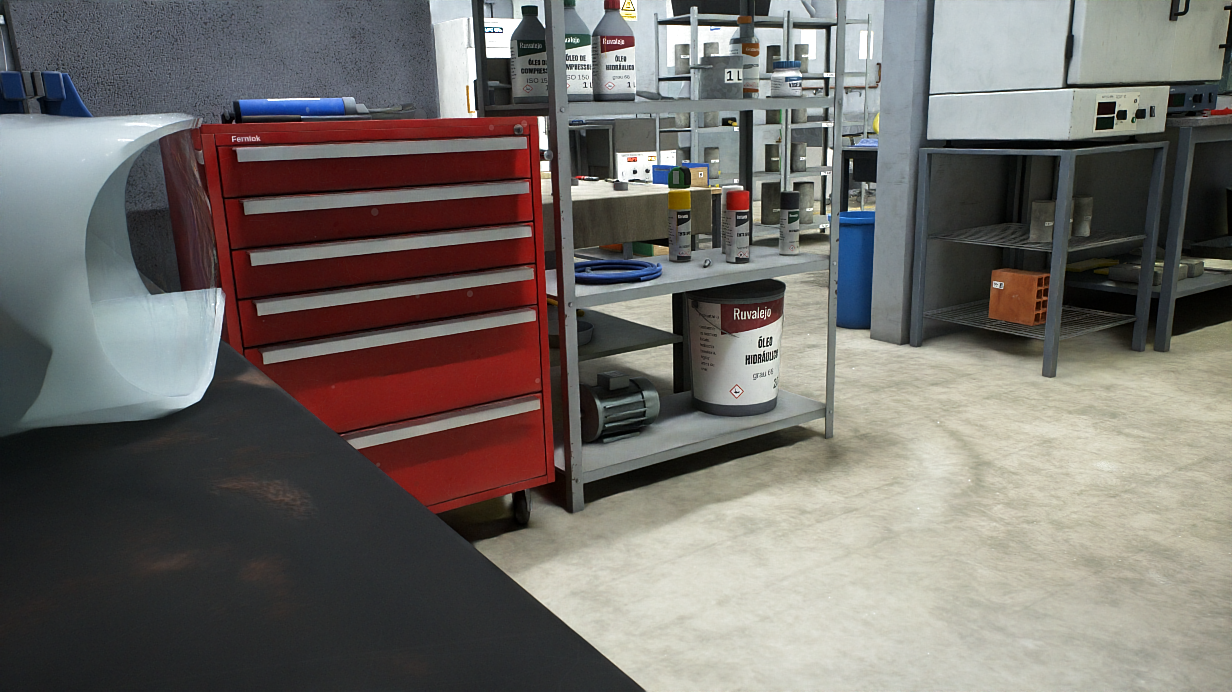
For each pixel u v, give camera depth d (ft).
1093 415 9.764
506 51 24.757
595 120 28.221
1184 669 5.435
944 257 12.967
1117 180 14.964
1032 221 11.355
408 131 6.155
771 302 8.773
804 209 22.521
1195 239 16.664
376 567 0.509
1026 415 9.818
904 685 5.330
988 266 13.552
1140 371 11.275
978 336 13.170
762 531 7.295
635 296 7.675
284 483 0.631
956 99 11.599
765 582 6.512
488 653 0.424
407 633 0.443
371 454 6.430
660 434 8.566
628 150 27.837
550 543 7.195
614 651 5.734
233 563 0.519
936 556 6.824
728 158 35.642
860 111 35.448
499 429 6.955
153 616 0.467
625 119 27.579
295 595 0.482
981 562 6.720
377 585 0.489
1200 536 7.047
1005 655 5.596
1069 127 10.482
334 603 0.472
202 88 7.164
